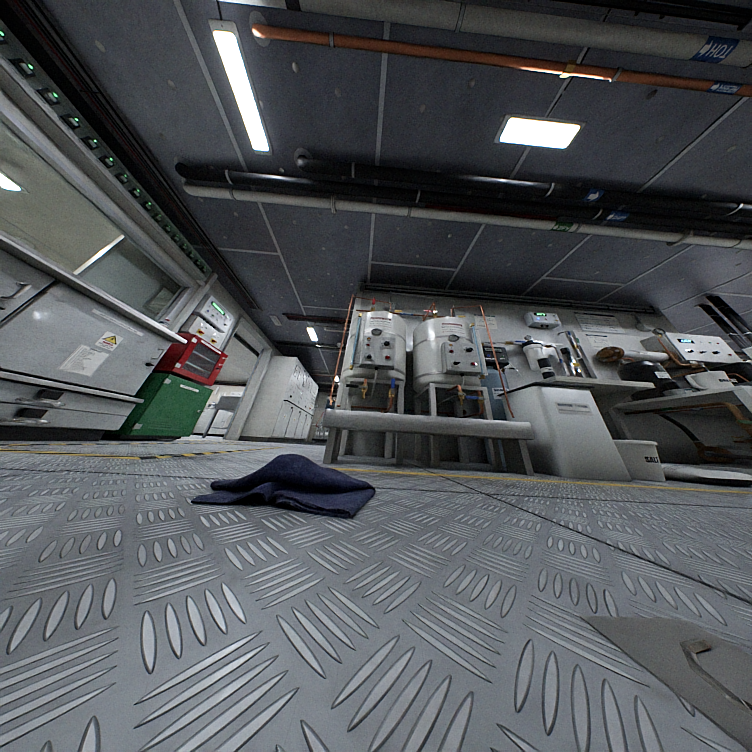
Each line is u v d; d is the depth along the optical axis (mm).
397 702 68
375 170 1133
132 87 962
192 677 71
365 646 86
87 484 296
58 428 998
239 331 3177
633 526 260
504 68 856
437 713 66
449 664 81
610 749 60
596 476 758
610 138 1027
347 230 1554
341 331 2847
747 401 957
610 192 1170
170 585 113
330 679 73
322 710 65
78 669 72
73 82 951
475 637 93
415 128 1033
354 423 792
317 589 117
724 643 97
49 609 94
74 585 109
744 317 2208
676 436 1453
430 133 1047
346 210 1346
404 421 809
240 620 94
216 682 70
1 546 139
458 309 1918
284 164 1200
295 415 3844
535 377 1601
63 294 951
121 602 100
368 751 57
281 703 66
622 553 184
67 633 84
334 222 1503
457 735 61
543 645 91
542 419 885
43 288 910
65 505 215
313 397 5108
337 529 197
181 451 856
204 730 59
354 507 245
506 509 300
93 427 1076
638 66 834
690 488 675
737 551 204
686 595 132
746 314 2162
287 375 3382
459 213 1323
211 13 781
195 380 1777
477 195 1290
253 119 1014
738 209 1201
